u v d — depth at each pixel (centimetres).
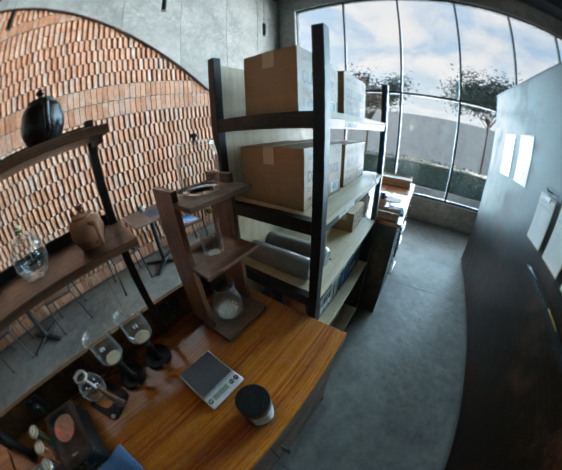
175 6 162.3
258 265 100.1
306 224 66.5
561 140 46.4
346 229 126.6
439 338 154.4
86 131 25.4
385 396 119.7
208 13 205.9
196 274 61.4
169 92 232.3
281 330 74.9
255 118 59.3
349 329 176.6
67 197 168.1
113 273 241.5
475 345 123.8
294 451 92.6
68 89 122.6
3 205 96.2
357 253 148.4
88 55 119.6
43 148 19.4
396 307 193.7
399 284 222.4
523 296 80.1
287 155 65.7
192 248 68.8
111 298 204.7
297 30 317.2
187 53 219.7
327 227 69.6
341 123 58.4
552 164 59.8
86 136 25.8
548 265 58.5
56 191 154.3
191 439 39.5
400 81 278.9
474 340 129.6
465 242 293.5
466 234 317.2
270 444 40.5
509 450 28.3
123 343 58.5
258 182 78.0
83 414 32.9
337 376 138.9
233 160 83.5
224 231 75.2
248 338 71.9
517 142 107.9
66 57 98.1
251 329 75.4
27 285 24.1
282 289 88.1
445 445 75.7
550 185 63.8
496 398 63.5
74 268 30.4
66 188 164.0
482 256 173.2
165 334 71.2
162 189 51.1
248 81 61.1
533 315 63.8
